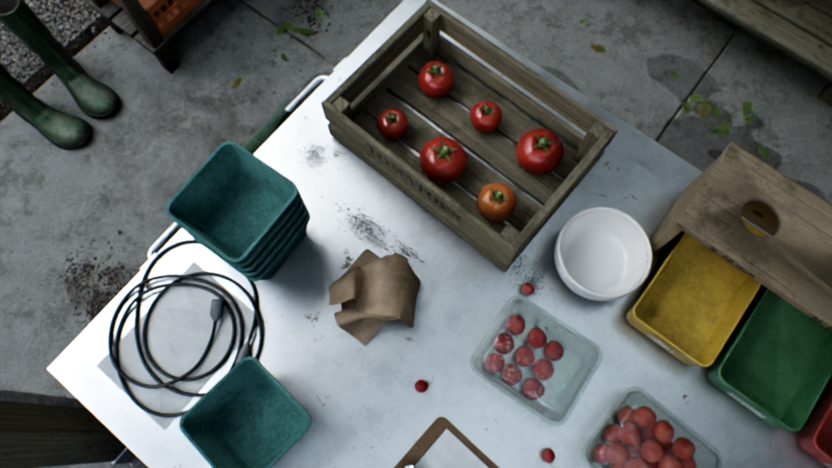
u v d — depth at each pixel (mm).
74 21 1979
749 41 1946
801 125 1847
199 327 764
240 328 758
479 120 813
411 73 876
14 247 1725
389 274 733
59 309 1667
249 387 735
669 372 745
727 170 685
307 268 789
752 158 690
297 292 779
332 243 800
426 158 781
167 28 1794
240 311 770
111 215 1756
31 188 1785
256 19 1977
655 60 1923
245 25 1970
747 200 673
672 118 1864
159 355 752
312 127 856
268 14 1984
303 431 662
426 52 883
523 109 855
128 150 1824
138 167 1806
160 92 1889
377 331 762
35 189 1784
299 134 853
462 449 713
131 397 731
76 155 1819
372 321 757
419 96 864
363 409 732
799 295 638
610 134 751
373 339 759
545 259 792
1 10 1652
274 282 783
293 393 738
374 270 738
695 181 768
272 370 747
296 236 737
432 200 757
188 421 675
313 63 1922
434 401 735
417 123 850
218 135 1840
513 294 777
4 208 1765
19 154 1821
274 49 1939
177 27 1812
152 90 1892
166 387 735
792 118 1855
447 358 751
